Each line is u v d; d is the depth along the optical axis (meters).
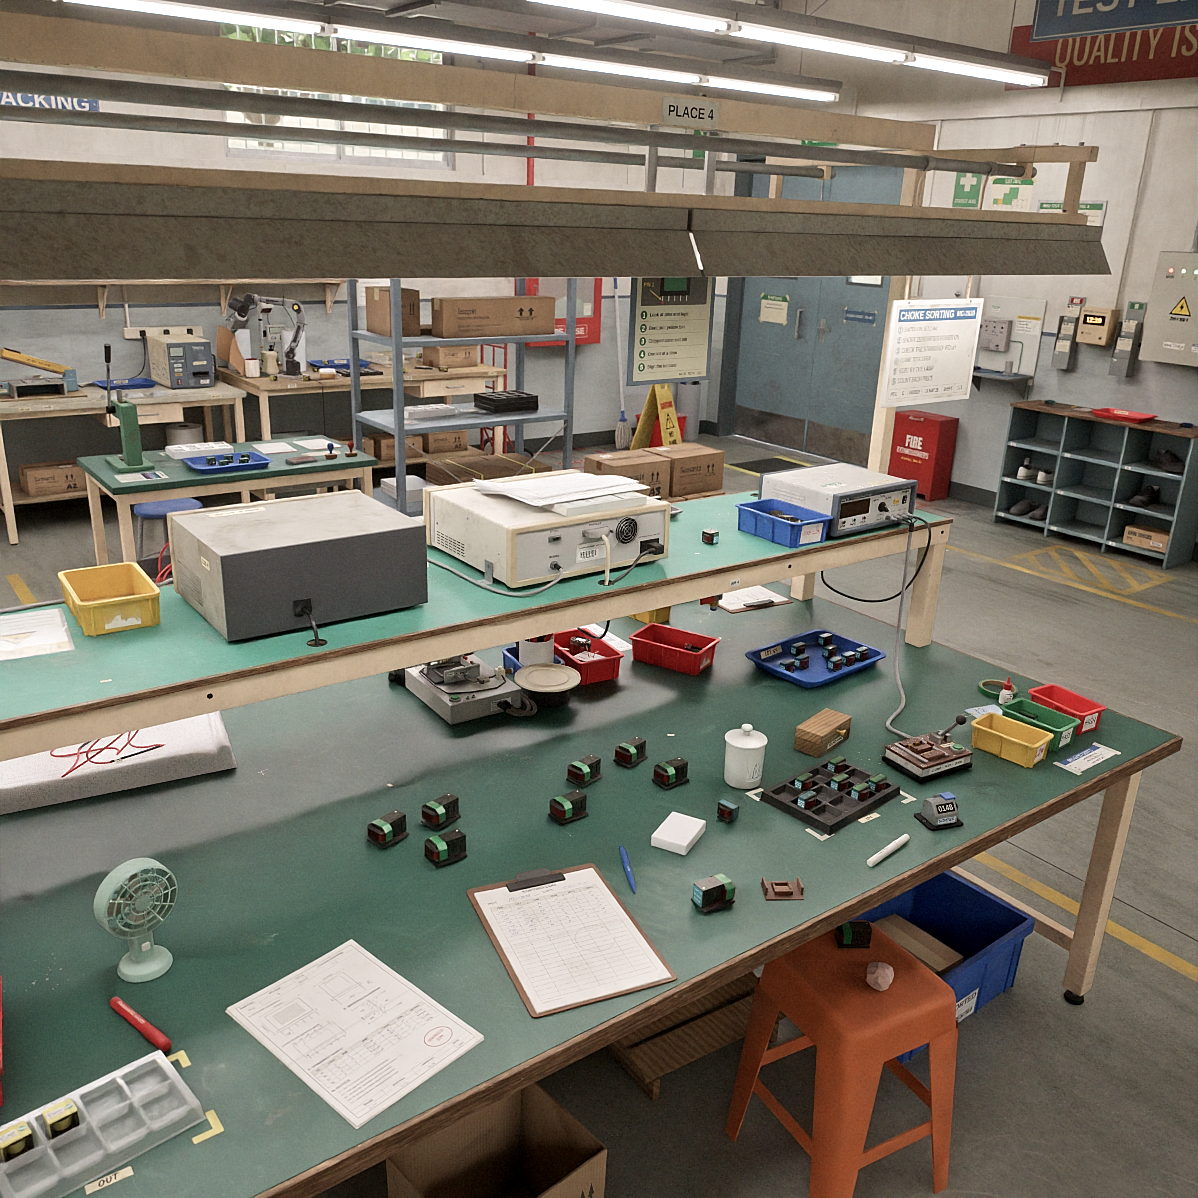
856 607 5.372
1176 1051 2.529
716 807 2.050
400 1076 1.387
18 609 1.929
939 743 2.243
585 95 2.027
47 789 1.970
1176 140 5.999
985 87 6.853
